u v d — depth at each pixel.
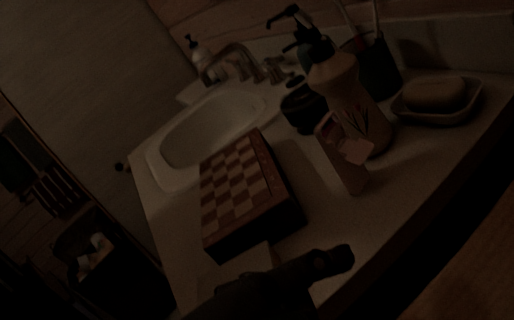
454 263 0.207
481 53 0.423
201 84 1.687
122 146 1.962
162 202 0.720
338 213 0.409
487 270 0.189
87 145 1.881
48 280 1.923
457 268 0.203
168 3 1.516
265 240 0.395
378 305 0.379
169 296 1.786
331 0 0.645
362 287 0.341
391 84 0.523
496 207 0.217
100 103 1.854
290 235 0.427
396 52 0.577
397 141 0.446
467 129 0.383
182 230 0.584
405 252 0.373
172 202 0.692
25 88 1.666
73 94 1.782
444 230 0.394
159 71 1.938
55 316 0.707
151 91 1.949
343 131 0.391
